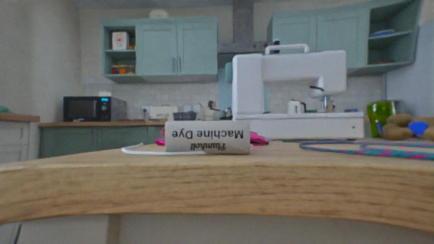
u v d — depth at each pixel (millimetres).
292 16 2448
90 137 2272
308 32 2436
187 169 173
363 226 200
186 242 209
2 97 2029
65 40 2696
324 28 2427
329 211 164
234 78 738
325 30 2426
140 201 174
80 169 178
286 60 739
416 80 2329
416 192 162
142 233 212
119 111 2609
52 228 196
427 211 161
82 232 194
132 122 2211
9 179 181
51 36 2515
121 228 214
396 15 2567
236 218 207
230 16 2834
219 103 2780
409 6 2460
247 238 206
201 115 2787
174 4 2823
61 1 2714
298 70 735
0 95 2018
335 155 225
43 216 178
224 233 207
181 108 2808
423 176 162
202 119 2783
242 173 170
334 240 201
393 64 2357
